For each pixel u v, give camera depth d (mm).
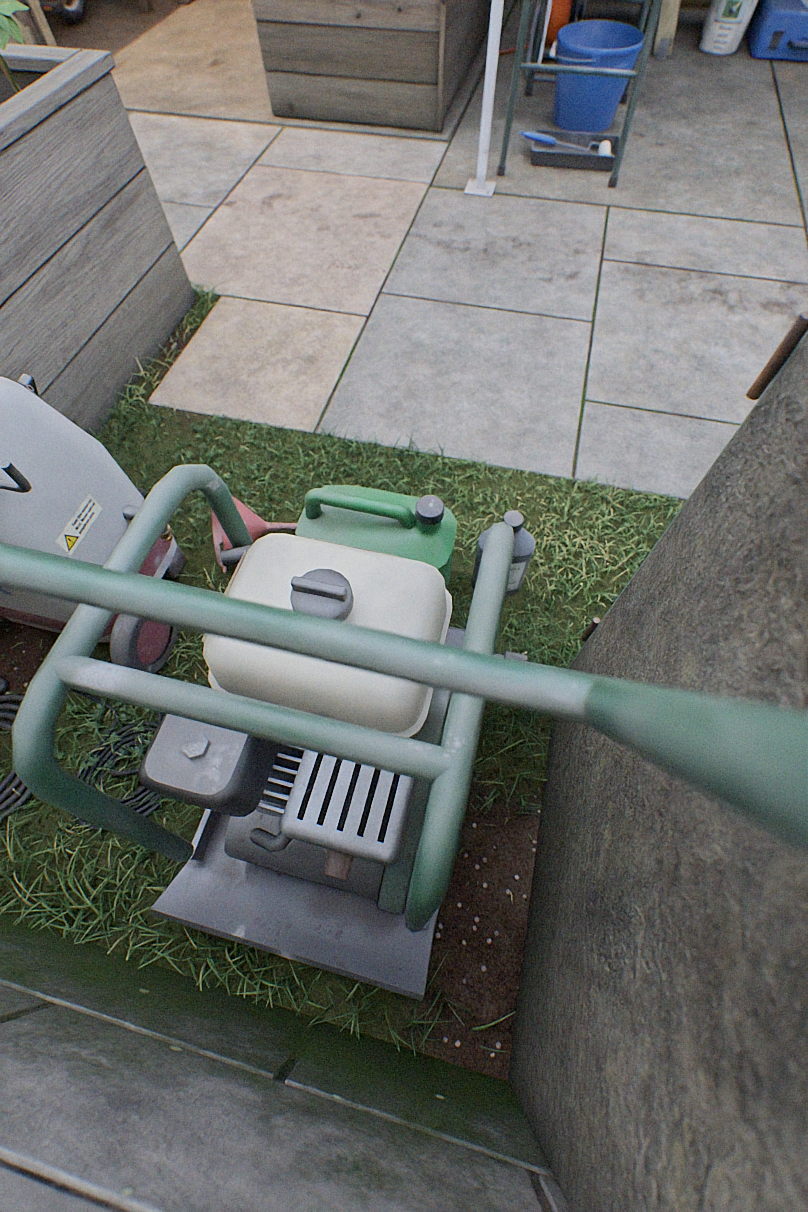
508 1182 396
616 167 1614
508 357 1271
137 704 371
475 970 682
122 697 370
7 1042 390
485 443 1134
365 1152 380
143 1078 394
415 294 1399
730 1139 229
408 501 841
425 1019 657
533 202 1624
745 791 101
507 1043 646
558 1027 485
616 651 560
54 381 1024
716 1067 249
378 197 1652
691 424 1152
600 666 611
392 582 514
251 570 523
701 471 1086
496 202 1627
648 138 1824
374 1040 635
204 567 990
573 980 472
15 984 500
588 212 1591
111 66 999
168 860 749
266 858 665
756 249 1483
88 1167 285
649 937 345
